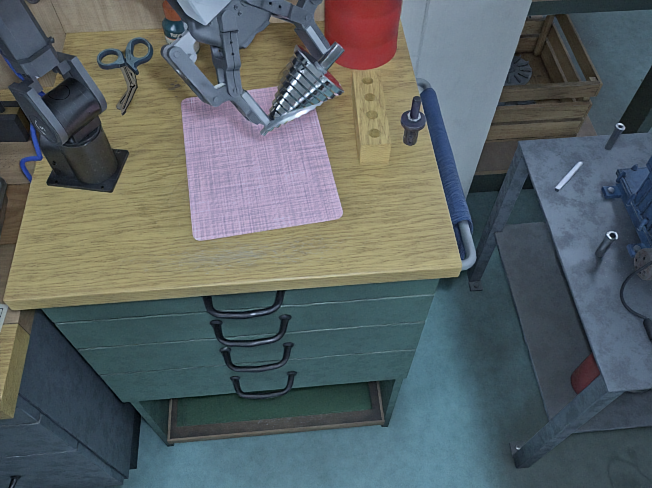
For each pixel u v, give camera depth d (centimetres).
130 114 95.3
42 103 73.0
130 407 147.9
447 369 169.0
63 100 75.7
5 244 95.8
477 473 153.5
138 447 155.9
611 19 258.0
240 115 95.2
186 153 90.6
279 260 80.4
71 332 92.2
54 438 105.1
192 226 83.1
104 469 126.7
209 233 82.5
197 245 81.6
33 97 72.1
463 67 123.4
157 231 82.8
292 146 91.6
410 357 114.0
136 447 154.1
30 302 77.5
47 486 133.2
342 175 88.8
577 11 135.4
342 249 81.5
